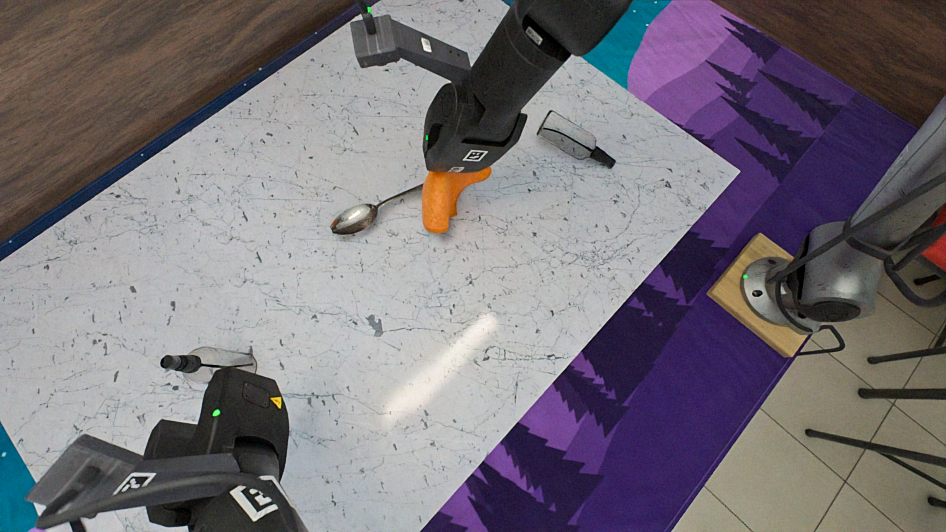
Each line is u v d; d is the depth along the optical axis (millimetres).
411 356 549
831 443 1220
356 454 510
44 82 514
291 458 508
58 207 624
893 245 371
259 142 661
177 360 415
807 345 1316
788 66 714
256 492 299
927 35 589
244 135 666
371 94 693
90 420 523
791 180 639
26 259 595
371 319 566
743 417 525
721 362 548
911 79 636
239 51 667
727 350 553
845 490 1179
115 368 544
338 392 534
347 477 501
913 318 1345
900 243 366
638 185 635
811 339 1322
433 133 438
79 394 533
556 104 686
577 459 509
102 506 182
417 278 585
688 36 737
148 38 562
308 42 733
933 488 1181
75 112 560
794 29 701
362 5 290
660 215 618
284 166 647
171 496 260
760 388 537
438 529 484
